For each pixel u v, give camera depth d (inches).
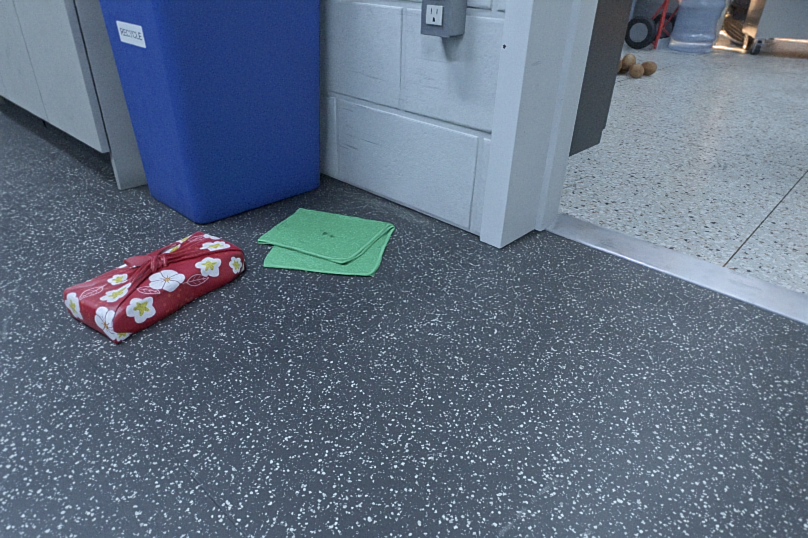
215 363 29.21
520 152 38.70
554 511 22.07
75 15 41.86
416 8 40.04
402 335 31.90
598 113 63.33
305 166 48.72
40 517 21.08
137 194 48.53
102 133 46.32
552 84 38.56
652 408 27.36
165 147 42.00
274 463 23.66
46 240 40.53
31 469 22.98
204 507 21.70
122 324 30.33
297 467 23.52
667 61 124.66
